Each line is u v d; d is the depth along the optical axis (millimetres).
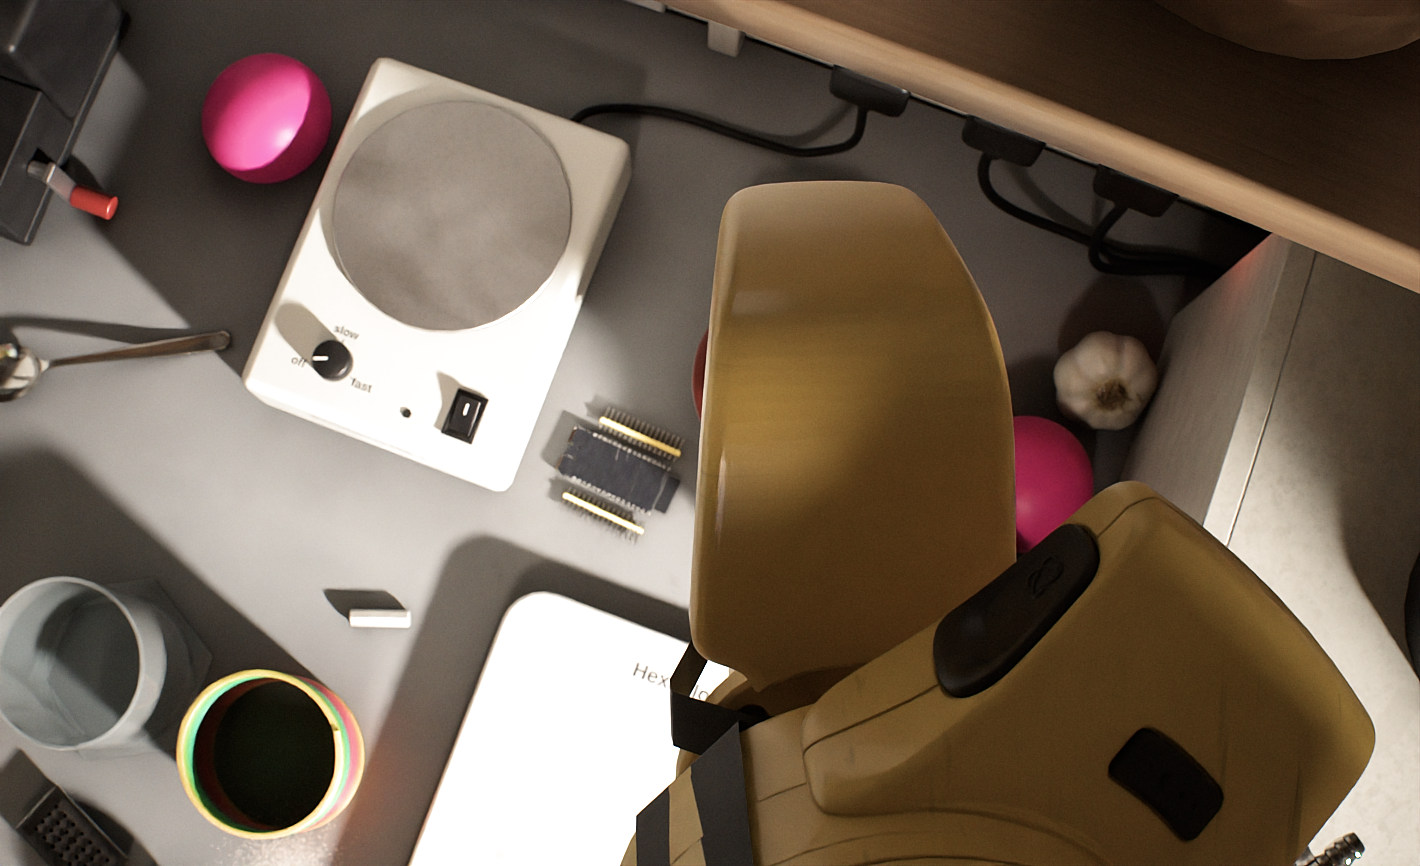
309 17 975
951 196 959
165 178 963
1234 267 834
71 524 938
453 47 972
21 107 897
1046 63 356
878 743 290
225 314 953
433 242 902
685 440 942
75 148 966
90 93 960
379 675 927
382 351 899
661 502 935
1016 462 890
